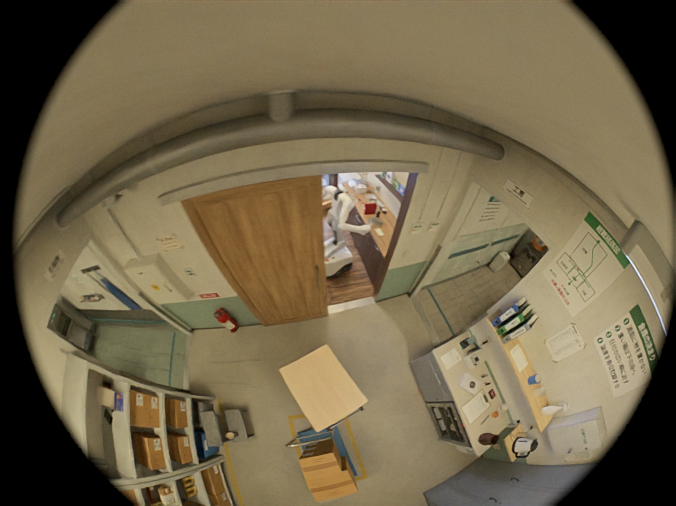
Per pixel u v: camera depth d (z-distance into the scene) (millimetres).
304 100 732
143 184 653
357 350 2142
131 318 1429
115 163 448
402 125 697
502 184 1030
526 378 681
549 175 625
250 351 1979
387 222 2745
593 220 368
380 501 617
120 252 820
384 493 708
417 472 888
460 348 1415
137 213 738
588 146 56
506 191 1007
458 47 54
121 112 62
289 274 1611
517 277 3069
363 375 1899
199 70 83
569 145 106
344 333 2311
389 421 1454
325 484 618
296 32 62
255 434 1194
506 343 929
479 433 747
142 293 1162
